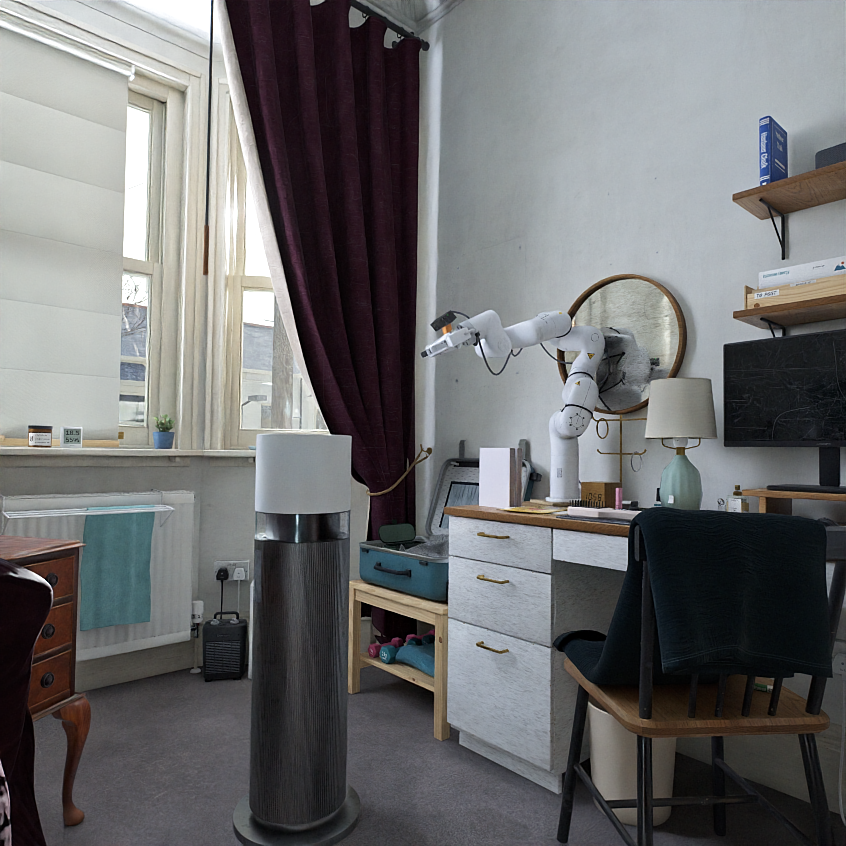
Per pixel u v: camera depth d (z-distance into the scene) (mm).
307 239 2458
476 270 2654
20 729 1015
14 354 2241
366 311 2516
